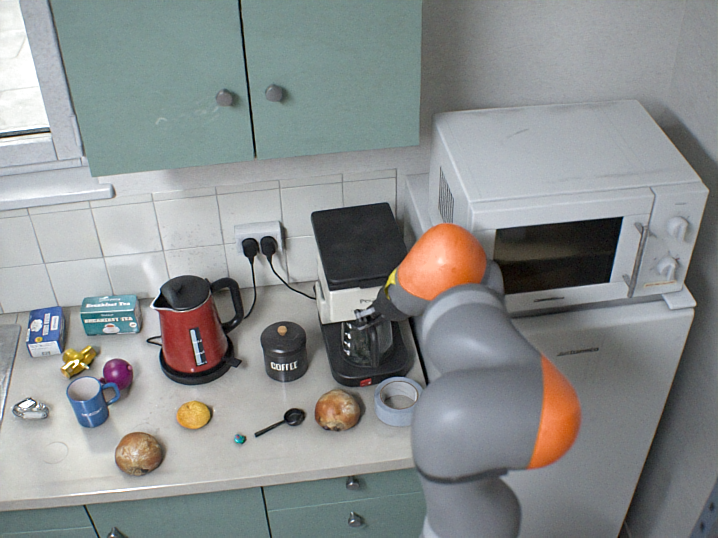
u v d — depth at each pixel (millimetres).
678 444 2201
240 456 1822
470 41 1889
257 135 1599
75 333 2122
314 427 1883
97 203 2009
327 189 2086
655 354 1741
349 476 1886
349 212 1947
